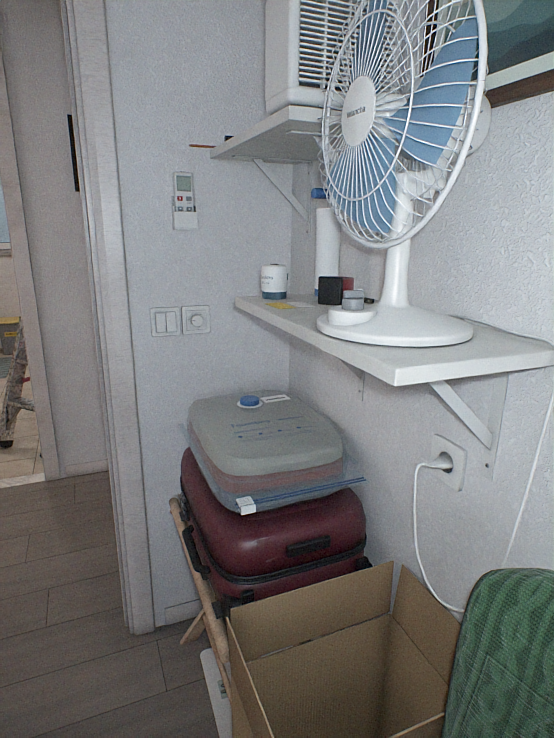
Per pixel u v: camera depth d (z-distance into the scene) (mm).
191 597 1629
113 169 1169
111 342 1284
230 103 1244
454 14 737
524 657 547
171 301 1326
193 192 1269
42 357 2333
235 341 1433
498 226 713
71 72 1125
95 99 1116
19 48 1984
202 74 1200
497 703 572
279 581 984
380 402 1056
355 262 1094
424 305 887
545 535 691
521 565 737
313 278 1301
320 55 796
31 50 2001
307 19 765
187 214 1249
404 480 1002
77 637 1563
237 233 1345
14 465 2674
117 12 1097
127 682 1411
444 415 866
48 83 2054
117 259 1230
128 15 1107
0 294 5063
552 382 656
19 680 1413
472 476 816
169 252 1288
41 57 2020
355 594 990
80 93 1113
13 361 2845
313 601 950
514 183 680
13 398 2869
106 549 1989
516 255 689
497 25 667
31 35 1987
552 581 574
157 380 1373
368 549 1171
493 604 584
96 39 1084
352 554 1046
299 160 1224
